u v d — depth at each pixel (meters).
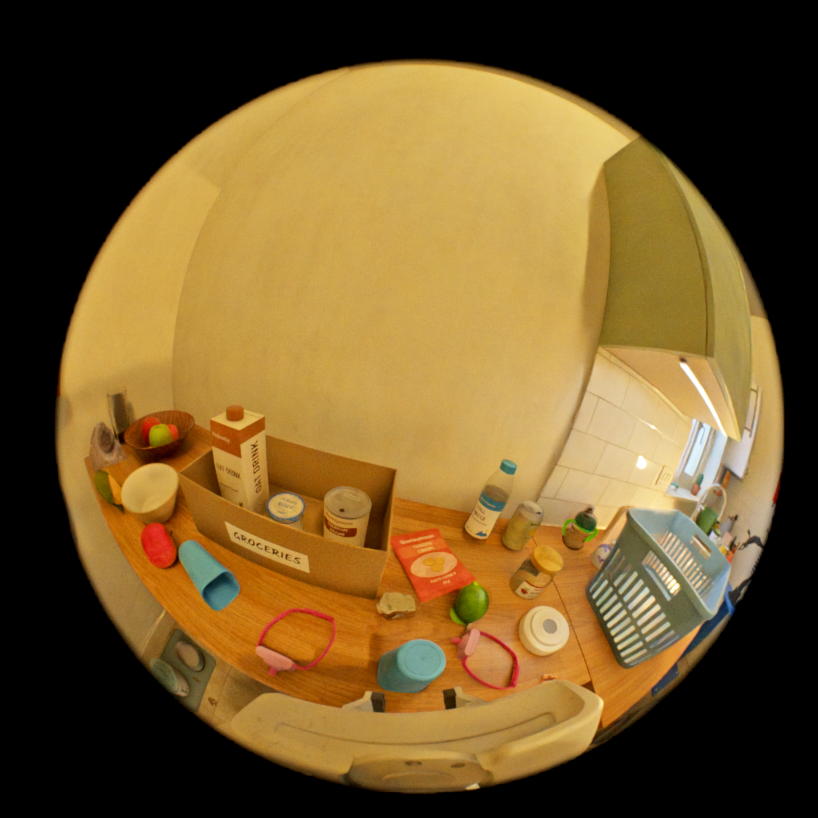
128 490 0.140
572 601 0.296
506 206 0.316
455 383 0.455
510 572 0.375
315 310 0.412
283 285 0.390
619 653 0.130
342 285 0.395
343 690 0.122
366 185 0.306
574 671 0.141
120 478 0.161
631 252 0.241
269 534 0.222
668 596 0.213
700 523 0.535
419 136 0.233
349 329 0.425
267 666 0.112
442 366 0.445
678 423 0.439
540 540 0.486
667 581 0.273
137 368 0.280
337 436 0.501
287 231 0.341
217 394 0.477
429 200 0.323
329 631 0.199
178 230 0.193
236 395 0.476
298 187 0.291
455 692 0.083
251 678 0.298
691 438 0.622
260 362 0.448
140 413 0.328
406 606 0.246
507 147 0.229
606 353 0.402
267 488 0.355
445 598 0.301
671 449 0.472
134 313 0.193
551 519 0.554
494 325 0.413
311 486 0.425
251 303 0.400
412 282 0.392
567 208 0.292
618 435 0.466
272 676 0.101
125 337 0.189
